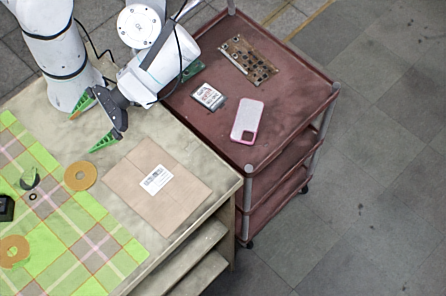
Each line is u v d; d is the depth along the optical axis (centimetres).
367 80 260.4
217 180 137.5
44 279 126.8
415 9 279.5
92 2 285.0
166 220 132.5
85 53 137.2
